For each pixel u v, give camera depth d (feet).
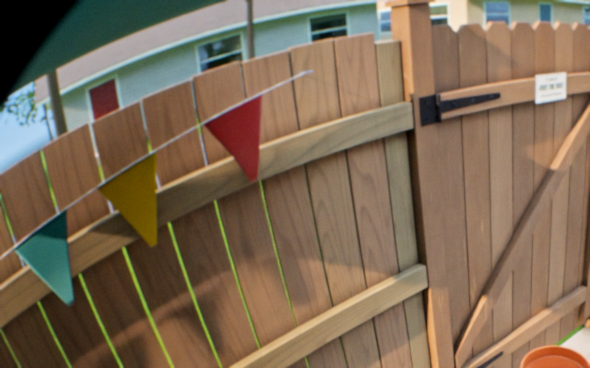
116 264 3.184
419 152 4.926
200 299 3.984
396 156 4.889
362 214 4.948
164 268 3.569
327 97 3.956
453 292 6.585
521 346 8.475
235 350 4.518
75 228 2.741
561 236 7.866
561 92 6.020
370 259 5.316
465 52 4.762
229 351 4.467
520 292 7.730
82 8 1.296
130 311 3.464
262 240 4.224
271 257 4.385
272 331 4.773
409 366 6.612
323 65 3.735
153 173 2.922
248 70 3.248
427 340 6.653
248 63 3.210
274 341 4.814
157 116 2.866
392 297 5.649
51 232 2.425
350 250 5.061
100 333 3.293
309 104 3.864
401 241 5.523
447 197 5.706
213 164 3.451
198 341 4.146
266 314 4.629
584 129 6.791
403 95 4.574
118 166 2.816
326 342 5.217
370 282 5.469
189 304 3.916
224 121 3.165
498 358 7.877
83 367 3.254
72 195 2.596
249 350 4.649
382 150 4.723
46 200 2.416
